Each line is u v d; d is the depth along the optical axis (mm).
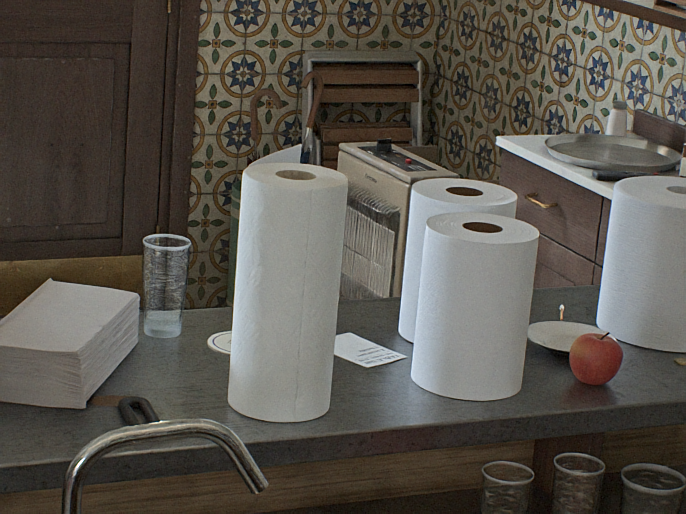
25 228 5414
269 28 5542
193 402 2003
